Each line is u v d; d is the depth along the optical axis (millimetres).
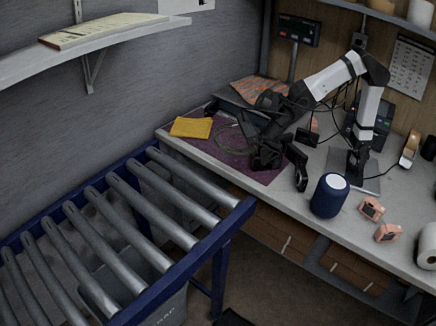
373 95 697
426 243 565
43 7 519
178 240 717
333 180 700
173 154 1134
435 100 933
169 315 1003
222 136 1050
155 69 951
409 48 903
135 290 590
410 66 941
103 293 574
